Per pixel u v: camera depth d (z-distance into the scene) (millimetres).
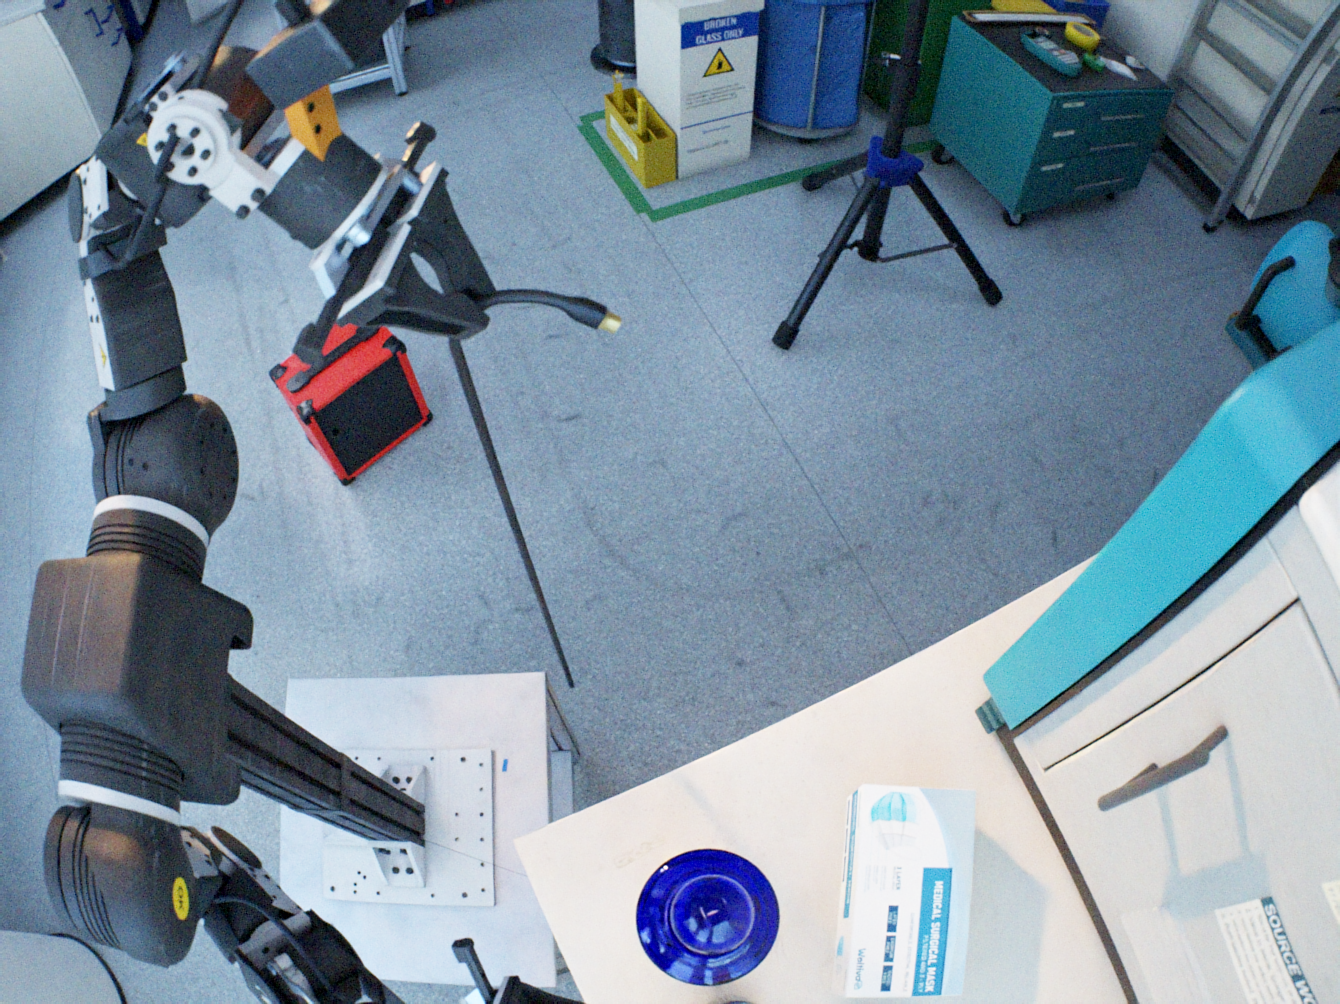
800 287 2159
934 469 1906
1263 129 1884
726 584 1782
